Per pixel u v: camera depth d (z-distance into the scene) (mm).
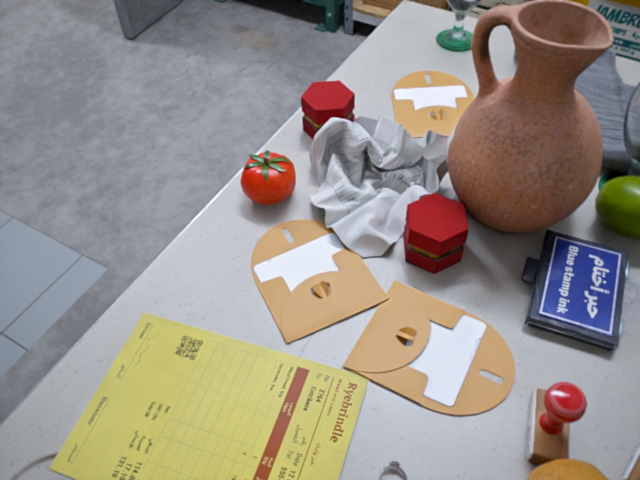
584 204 601
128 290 551
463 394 473
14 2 2659
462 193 542
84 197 1843
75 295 1605
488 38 484
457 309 523
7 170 1935
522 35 439
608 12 1855
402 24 829
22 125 2084
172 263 569
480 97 518
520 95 483
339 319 520
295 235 585
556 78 454
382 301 530
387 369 486
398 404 471
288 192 594
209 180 1873
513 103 489
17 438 462
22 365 1472
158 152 1966
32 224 1777
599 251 542
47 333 1530
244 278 555
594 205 600
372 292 535
